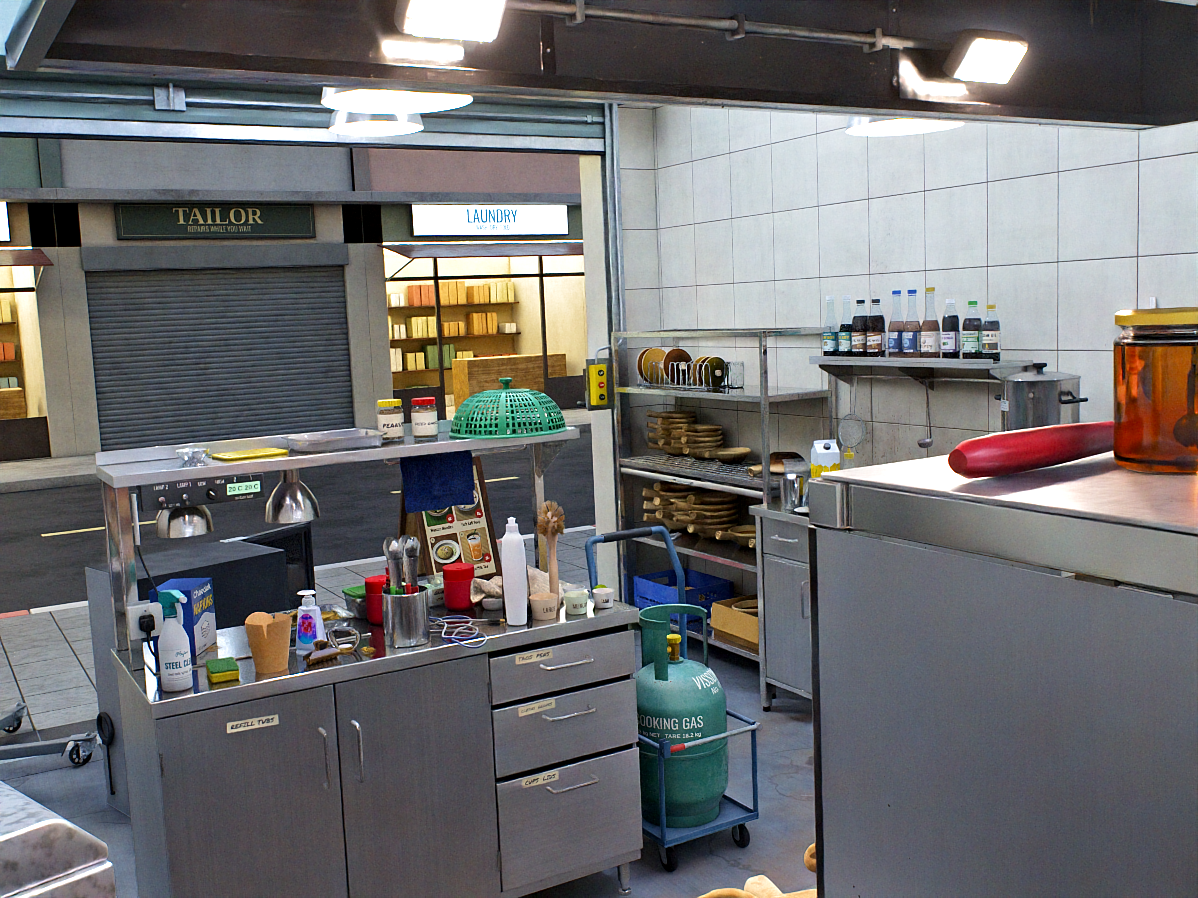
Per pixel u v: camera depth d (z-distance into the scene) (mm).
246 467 3015
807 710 4913
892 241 4758
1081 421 4081
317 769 2892
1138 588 720
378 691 2956
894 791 909
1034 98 2309
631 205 6092
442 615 3330
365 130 3008
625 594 6047
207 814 2766
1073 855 770
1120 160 3858
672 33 1881
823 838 987
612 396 6034
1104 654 735
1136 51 2451
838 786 964
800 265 5247
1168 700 700
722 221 5698
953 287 4510
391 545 3011
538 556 3727
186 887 2754
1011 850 815
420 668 3009
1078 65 2365
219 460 3074
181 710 2705
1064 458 918
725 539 5417
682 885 3482
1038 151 4124
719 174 5682
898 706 896
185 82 4909
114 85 4774
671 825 3627
